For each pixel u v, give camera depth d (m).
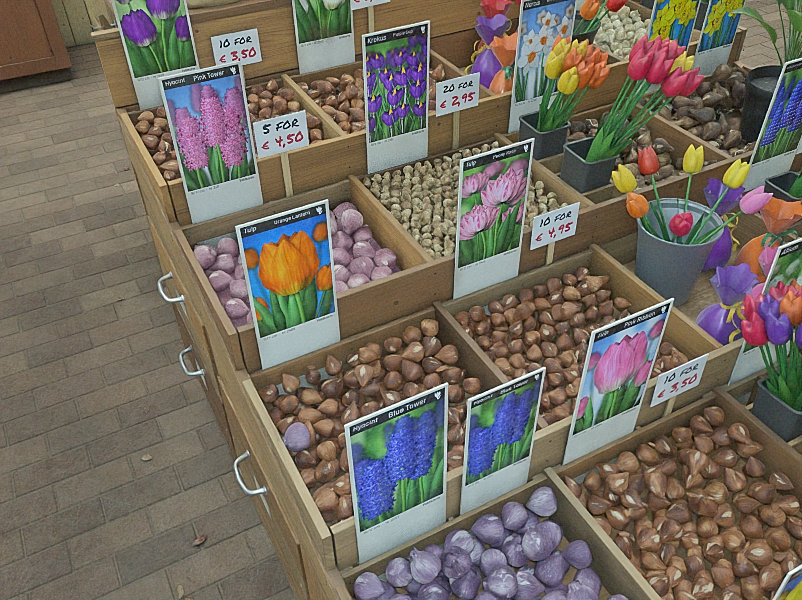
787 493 1.448
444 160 1.894
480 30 2.036
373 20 2.072
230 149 1.625
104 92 4.171
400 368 1.558
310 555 1.329
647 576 1.305
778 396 1.431
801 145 1.922
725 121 2.073
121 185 3.437
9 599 1.936
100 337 2.667
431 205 1.800
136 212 3.265
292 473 1.269
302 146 1.708
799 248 1.368
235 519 2.095
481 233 1.543
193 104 1.526
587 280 1.680
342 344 1.525
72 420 2.378
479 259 1.588
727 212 1.906
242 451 1.813
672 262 1.635
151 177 1.691
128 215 3.249
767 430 1.450
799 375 1.426
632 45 2.254
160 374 2.524
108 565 1.998
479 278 1.625
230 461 2.246
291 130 1.671
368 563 1.259
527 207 1.769
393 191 1.778
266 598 1.922
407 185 1.810
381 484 1.162
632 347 1.265
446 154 1.912
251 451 1.637
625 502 1.361
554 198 1.791
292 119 1.657
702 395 1.535
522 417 1.231
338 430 1.439
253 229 1.264
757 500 1.405
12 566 2.002
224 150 1.619
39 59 4.112
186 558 2.011
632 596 1.246
